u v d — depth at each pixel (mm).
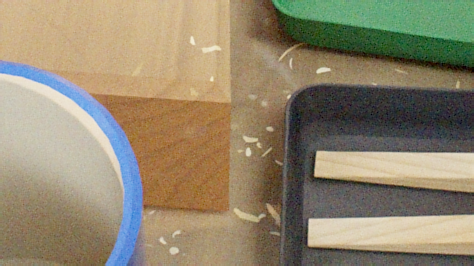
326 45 395
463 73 395
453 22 408
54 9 329
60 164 295
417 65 397
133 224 246
